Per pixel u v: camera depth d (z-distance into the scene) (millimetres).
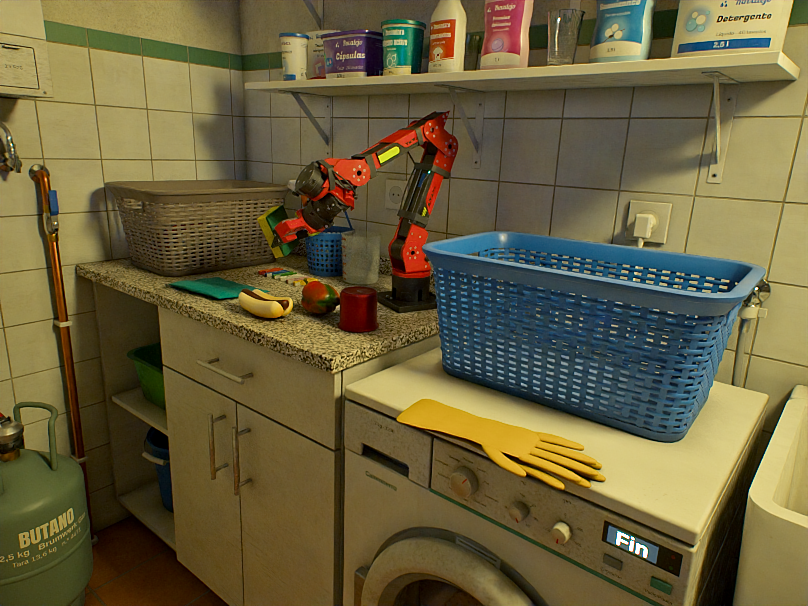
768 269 1102
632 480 783
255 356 1225
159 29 1743
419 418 897
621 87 1207
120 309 1796
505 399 1016
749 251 1115
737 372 1126
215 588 1541
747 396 1072
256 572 1388
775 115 1051
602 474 794
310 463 1170
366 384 1055
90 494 1863
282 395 1189
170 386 1497
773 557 712
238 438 1330
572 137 1292
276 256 1312
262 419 1252
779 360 1119
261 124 1969
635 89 1191
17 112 1508
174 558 1800
